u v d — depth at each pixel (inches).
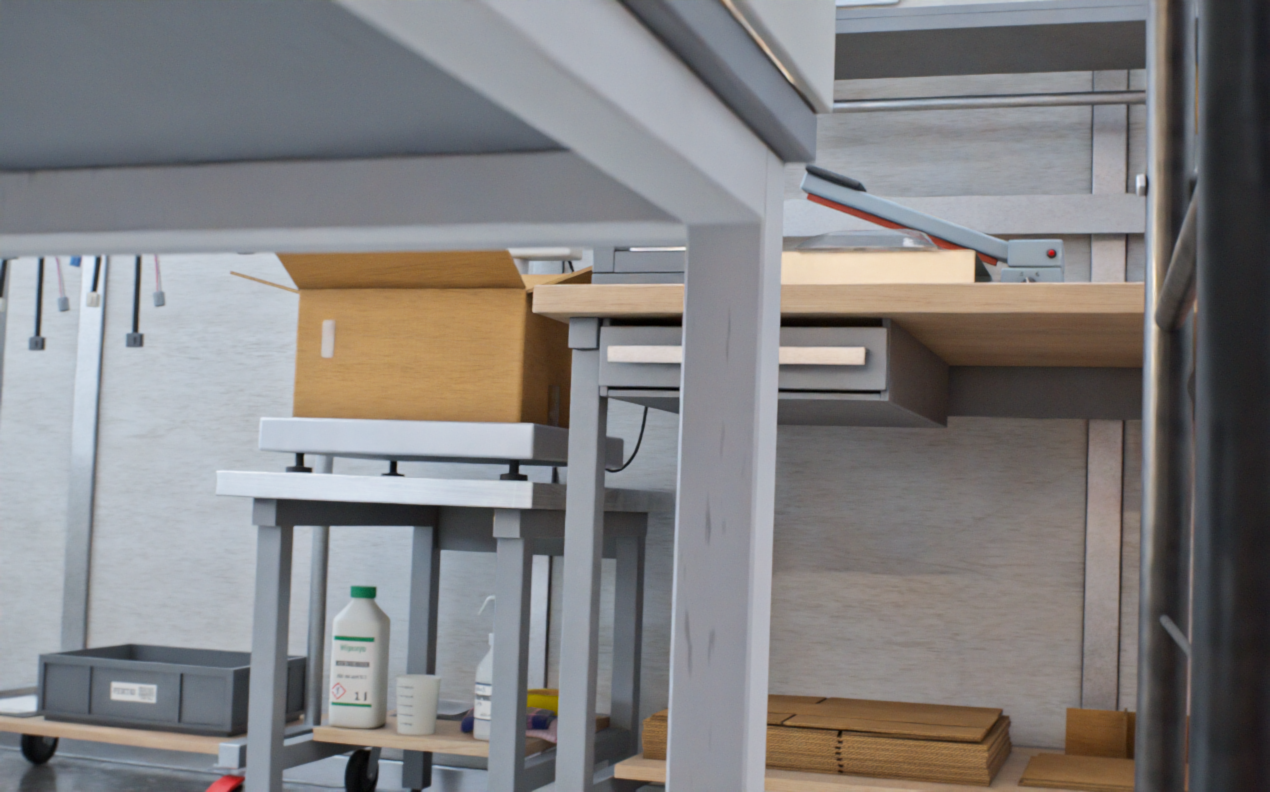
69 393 137.94
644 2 16.91
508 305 98.71
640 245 26.32
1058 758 100.50
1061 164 114.63
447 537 122.53
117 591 134.97
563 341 105.42
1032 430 113.80
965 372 111.99
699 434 23.11
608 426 123.15
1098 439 112.03
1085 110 114.41
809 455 118.39
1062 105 108.59
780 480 118.88
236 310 133.62
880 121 118.76
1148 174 37.55
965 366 112.02
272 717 99.87
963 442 115.16
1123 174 112.91
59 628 136.43
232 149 24.91
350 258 99.06
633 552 117.17
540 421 101.48
